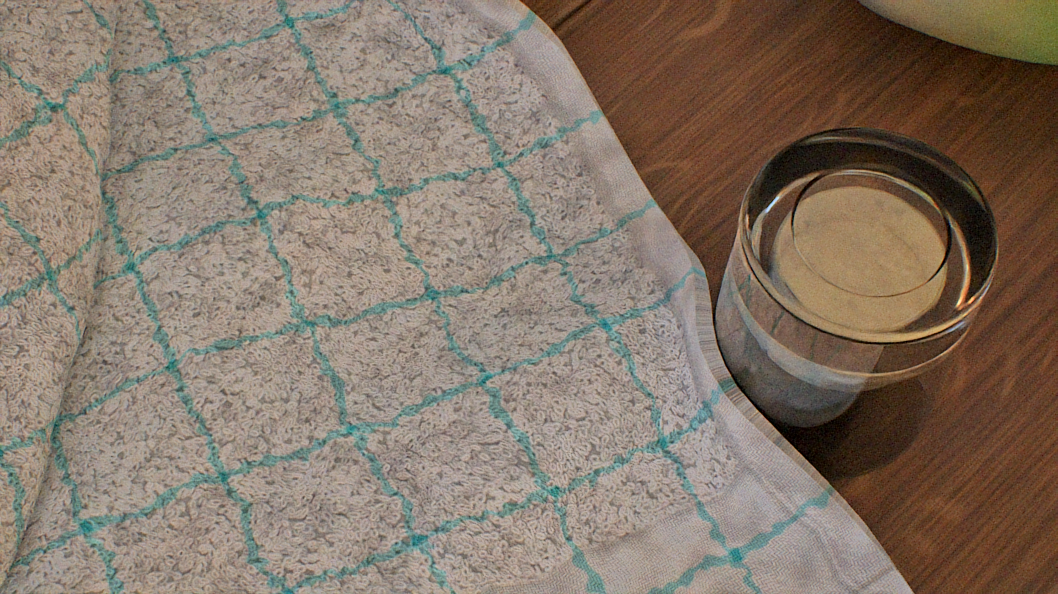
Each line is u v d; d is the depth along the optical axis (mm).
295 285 467
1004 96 509
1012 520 453
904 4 474
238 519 435
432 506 437
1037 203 494
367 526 435
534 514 440
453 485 439
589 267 478
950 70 513
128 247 475
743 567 444
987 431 464
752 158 501
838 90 510
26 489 433
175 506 437
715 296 482
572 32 520
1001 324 478
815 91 510
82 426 452
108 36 484
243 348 457
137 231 477
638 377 454
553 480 444
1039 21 466
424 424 449
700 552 446
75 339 450
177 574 430
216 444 444
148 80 508
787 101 509
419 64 510
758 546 445
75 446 449
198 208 477
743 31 519
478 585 432
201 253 469
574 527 443
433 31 508
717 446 448
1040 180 497
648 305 461
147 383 453
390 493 439
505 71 503
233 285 464
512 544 437
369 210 482
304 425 449
